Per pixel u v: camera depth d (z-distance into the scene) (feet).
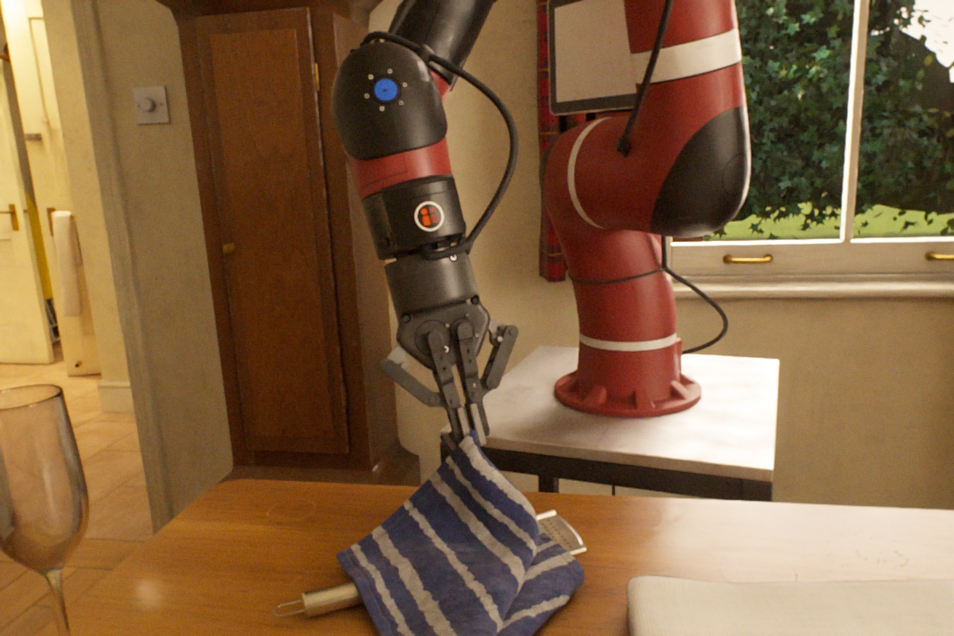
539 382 3.716
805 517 2.342
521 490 5.883
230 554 2.278
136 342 6.159
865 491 5.373
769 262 5.308
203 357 6.149
